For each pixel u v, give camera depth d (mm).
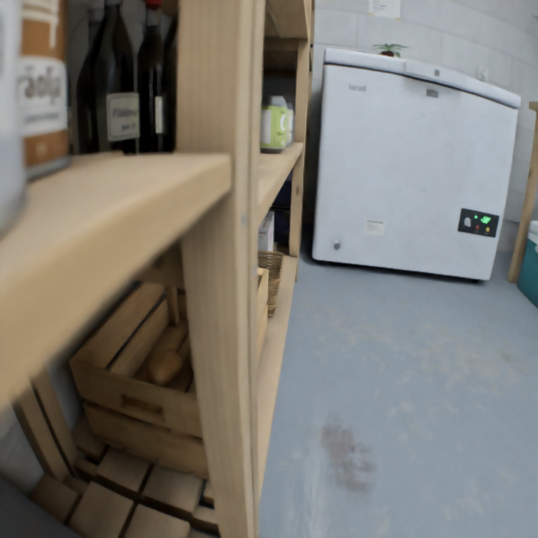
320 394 794
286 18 789
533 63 1447
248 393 278
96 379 415
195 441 431
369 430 692
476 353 938
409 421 710
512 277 1447
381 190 1310
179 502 419
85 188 95
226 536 339
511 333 1037
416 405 755
